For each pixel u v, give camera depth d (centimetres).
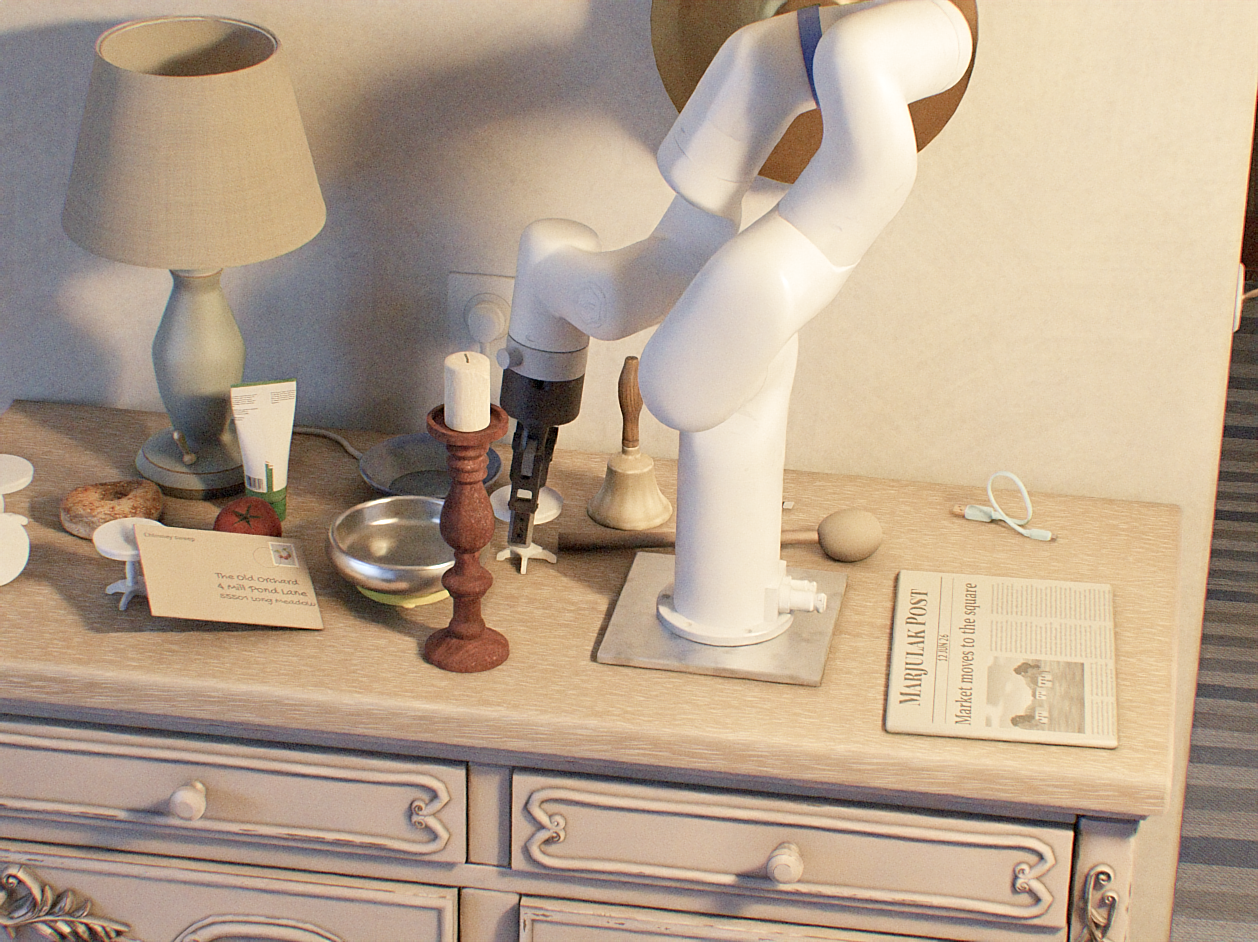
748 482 317.8
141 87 328.0
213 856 328.2
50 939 333.6
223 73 346.1
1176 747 365.8
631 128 346.4
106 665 319.4
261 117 331.2
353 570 327.4
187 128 328.2
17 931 333.5
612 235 351.5
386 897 325.2
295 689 316.4
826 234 303.5
